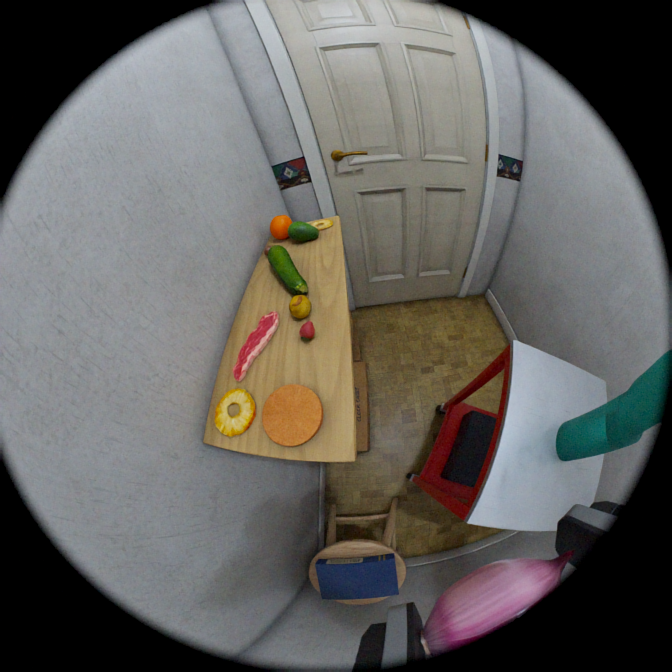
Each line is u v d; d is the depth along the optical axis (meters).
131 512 0.077
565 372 0.219
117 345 0.141
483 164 0.492
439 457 0.576
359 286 1.221
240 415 0.254
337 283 0.372
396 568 0.234
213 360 0.312
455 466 0.469
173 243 0.231
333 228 0.521
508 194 0.564
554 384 0.223
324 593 0.189
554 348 0.525
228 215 0.376
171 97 0.103
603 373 0.198
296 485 0.520
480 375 0.472
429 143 0.498
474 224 0.773
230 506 0.239
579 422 0.116
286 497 0.438
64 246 0.061
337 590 0.194
